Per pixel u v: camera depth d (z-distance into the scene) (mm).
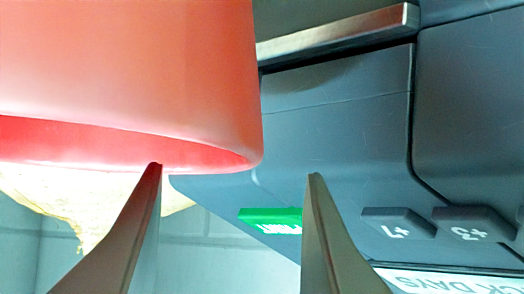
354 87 218
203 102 159
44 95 141
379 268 277
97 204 338
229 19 172
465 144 185
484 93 183
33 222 1445
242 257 874
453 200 203
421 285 277
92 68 145
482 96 184
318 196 168
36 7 144
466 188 194
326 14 232
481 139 182
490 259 232
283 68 253
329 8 231
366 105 213
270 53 241
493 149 179
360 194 224
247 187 257
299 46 230
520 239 210
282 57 239
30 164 238
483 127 182
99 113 144
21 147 236
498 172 180
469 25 190
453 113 190
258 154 182
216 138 162
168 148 230
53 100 141
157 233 174
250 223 280
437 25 200
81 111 143
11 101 139
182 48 157
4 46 141
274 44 240
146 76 150
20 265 1427
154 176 170
